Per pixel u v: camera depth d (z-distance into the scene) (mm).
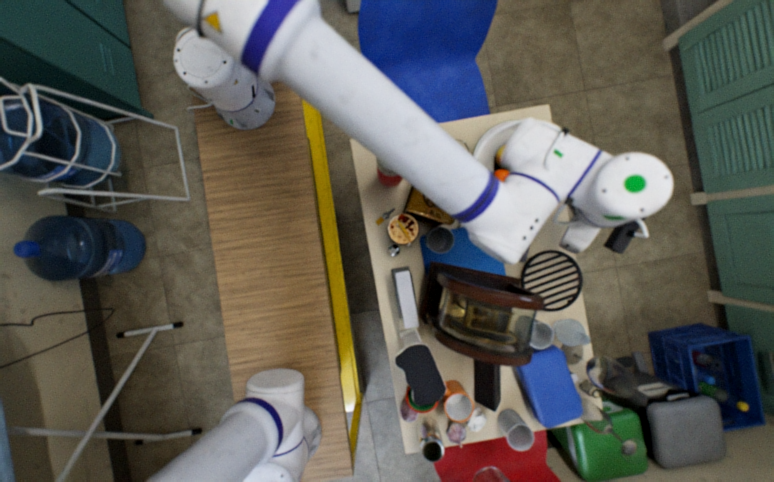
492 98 1757
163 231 1757
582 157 565
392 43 1180
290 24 409
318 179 1608
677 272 1757
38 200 1530
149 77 1757
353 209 1757
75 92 1395
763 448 1431
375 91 467
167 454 1757
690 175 1758
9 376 1300
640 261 1758
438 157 509
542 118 1017
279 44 415
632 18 1758
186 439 1757
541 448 1295
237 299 1166
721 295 1682
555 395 942
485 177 545
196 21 418
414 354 806
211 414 1758
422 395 806
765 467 1337
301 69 444
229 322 1166
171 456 1757
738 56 1416
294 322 1166
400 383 1017
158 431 1758
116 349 1757
